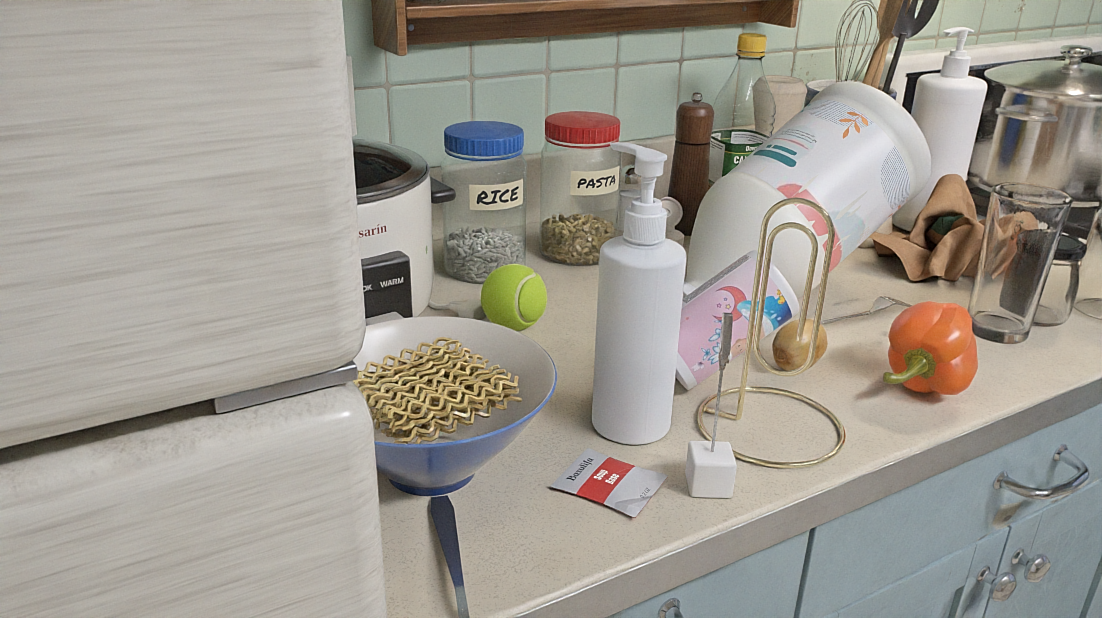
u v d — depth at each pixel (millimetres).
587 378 820
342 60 246
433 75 1064
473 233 1045
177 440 268
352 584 314
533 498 657
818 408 778
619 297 669
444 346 698
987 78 1320
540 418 757
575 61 1155
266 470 278
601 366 707
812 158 898
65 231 223
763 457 711
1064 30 1661
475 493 661
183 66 222
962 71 1115
